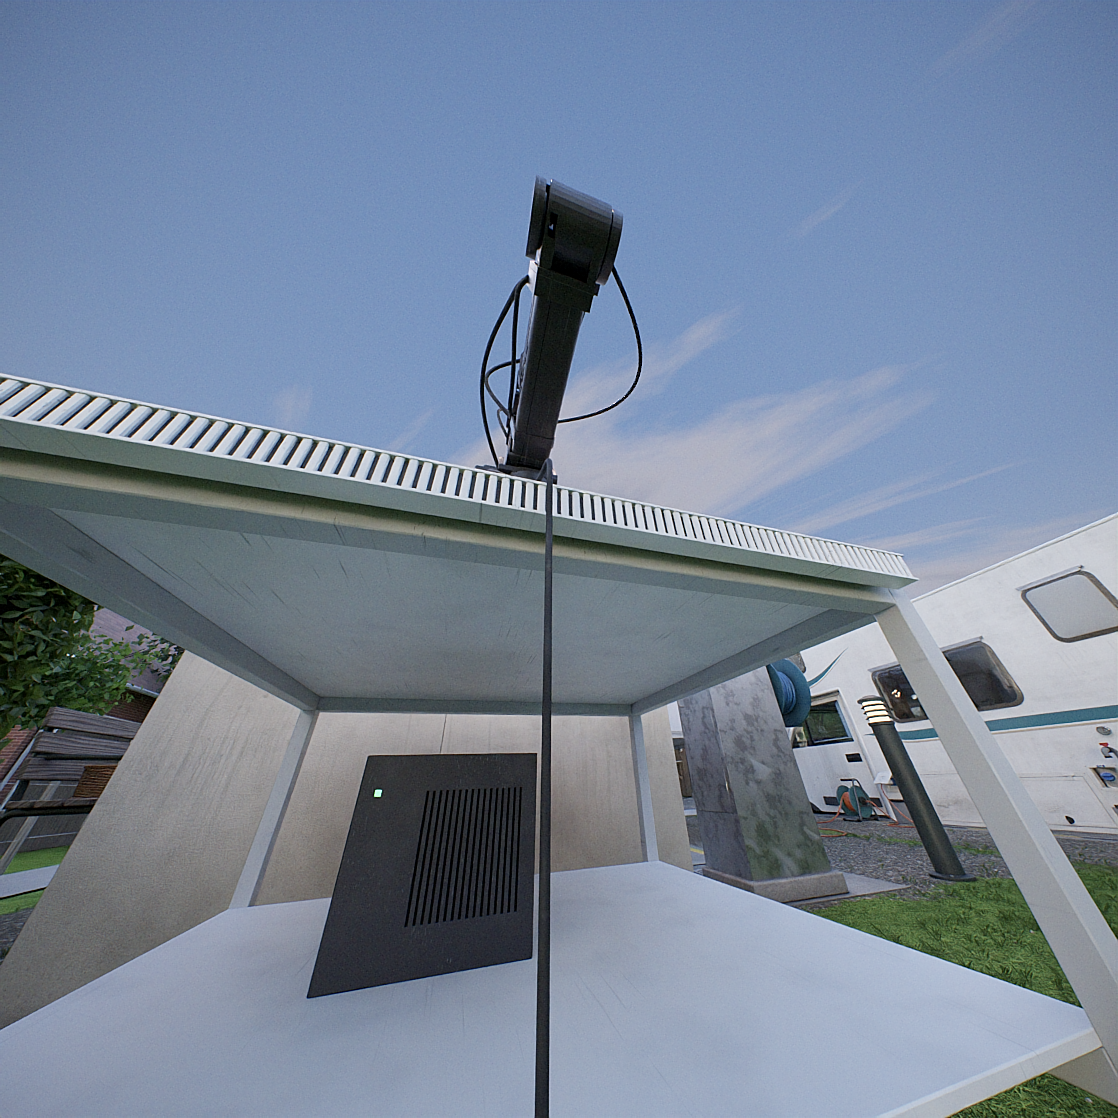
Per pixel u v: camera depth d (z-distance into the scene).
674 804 1.421
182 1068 0.315
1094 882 1.463
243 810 1.076
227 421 0.287
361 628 0.605
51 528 0.338
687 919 0.602
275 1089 0.288
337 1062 0.314
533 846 0.553
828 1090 0.266
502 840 0.545
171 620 0.485
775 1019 0.346
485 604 0.543
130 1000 0.427
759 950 0.485
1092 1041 0.312
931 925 1.139
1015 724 2.878
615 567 0.393
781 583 0.454
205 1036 0.356
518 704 1.167
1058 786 2.630
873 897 1.414
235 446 0.281
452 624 0.604
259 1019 0.380
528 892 0.522
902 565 0.494
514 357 0.429
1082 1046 0.307
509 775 0.593
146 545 0.388
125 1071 0.314
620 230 0.321
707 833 1.700
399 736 1.286
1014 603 2.961
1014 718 2.887
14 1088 0.300
